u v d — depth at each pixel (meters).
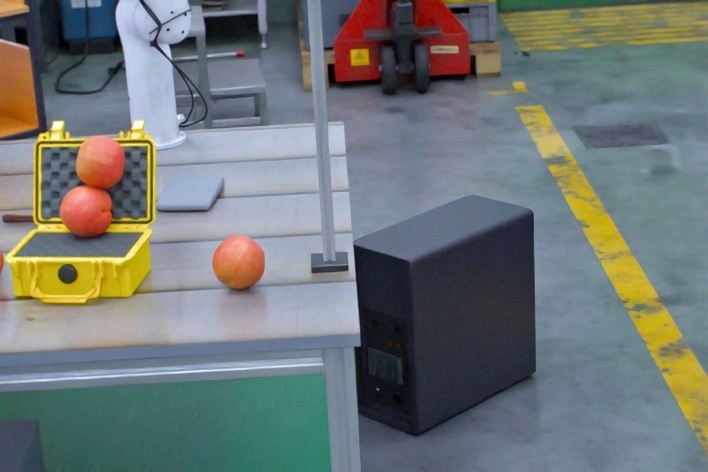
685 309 4.187
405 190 5.232
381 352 3.604
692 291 4.300
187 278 2.591
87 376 2.369
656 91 6.218
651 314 4.166
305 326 2.380
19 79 4.671
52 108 6.448
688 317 4.137
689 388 3.744
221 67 6.017
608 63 6.668
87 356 2.345
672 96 6.139
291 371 2.373
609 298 4.284
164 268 2.639
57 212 2.659
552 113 6.000
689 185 5.132
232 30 7.634
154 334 2.381
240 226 2.816
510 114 6.016
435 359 3.567
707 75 6.406
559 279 4.431
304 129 3.372
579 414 3.649
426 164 5.485
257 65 6.016
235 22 7.663
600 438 3.534
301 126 3.395
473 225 3.631
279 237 2.752
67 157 2.652
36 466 2.950
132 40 3.239
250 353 2.361
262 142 3.298
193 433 3.137
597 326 4.113
